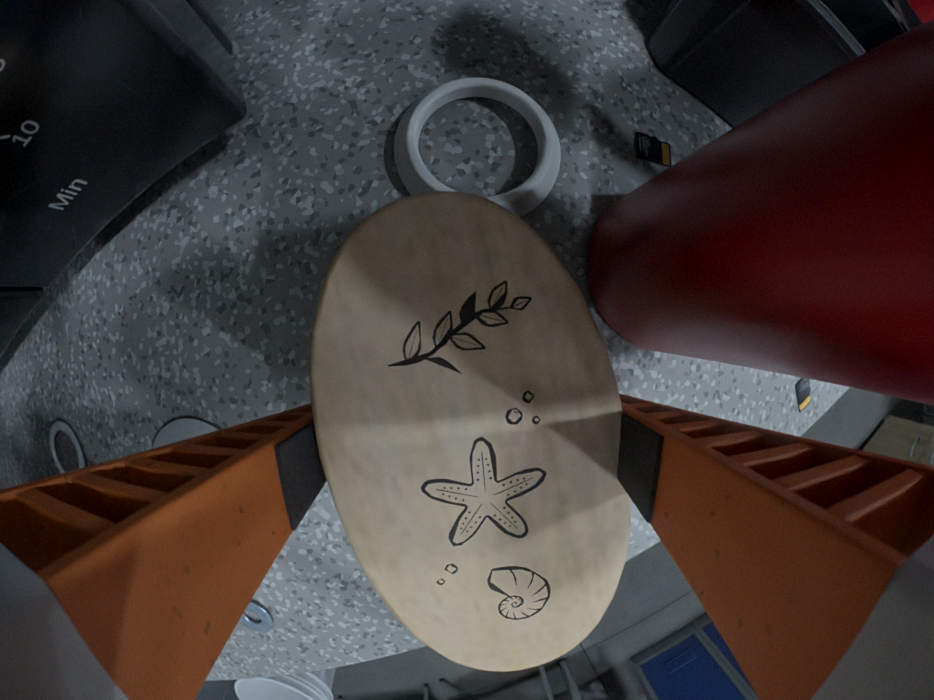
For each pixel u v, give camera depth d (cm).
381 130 10.8
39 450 10.4
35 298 8.2
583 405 7.3
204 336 10.9
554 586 7.7
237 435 6.0
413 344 7.0
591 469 7.5
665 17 9.1
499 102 11.0
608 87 11.2
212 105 7.4
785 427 13.2
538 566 7.6
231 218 10.7
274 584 12.0
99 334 10.5
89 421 10.7
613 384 7.4
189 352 10.9
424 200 6.7
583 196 11.5
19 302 7.4
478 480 7.3
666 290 7.4
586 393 7.3
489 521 7.4
